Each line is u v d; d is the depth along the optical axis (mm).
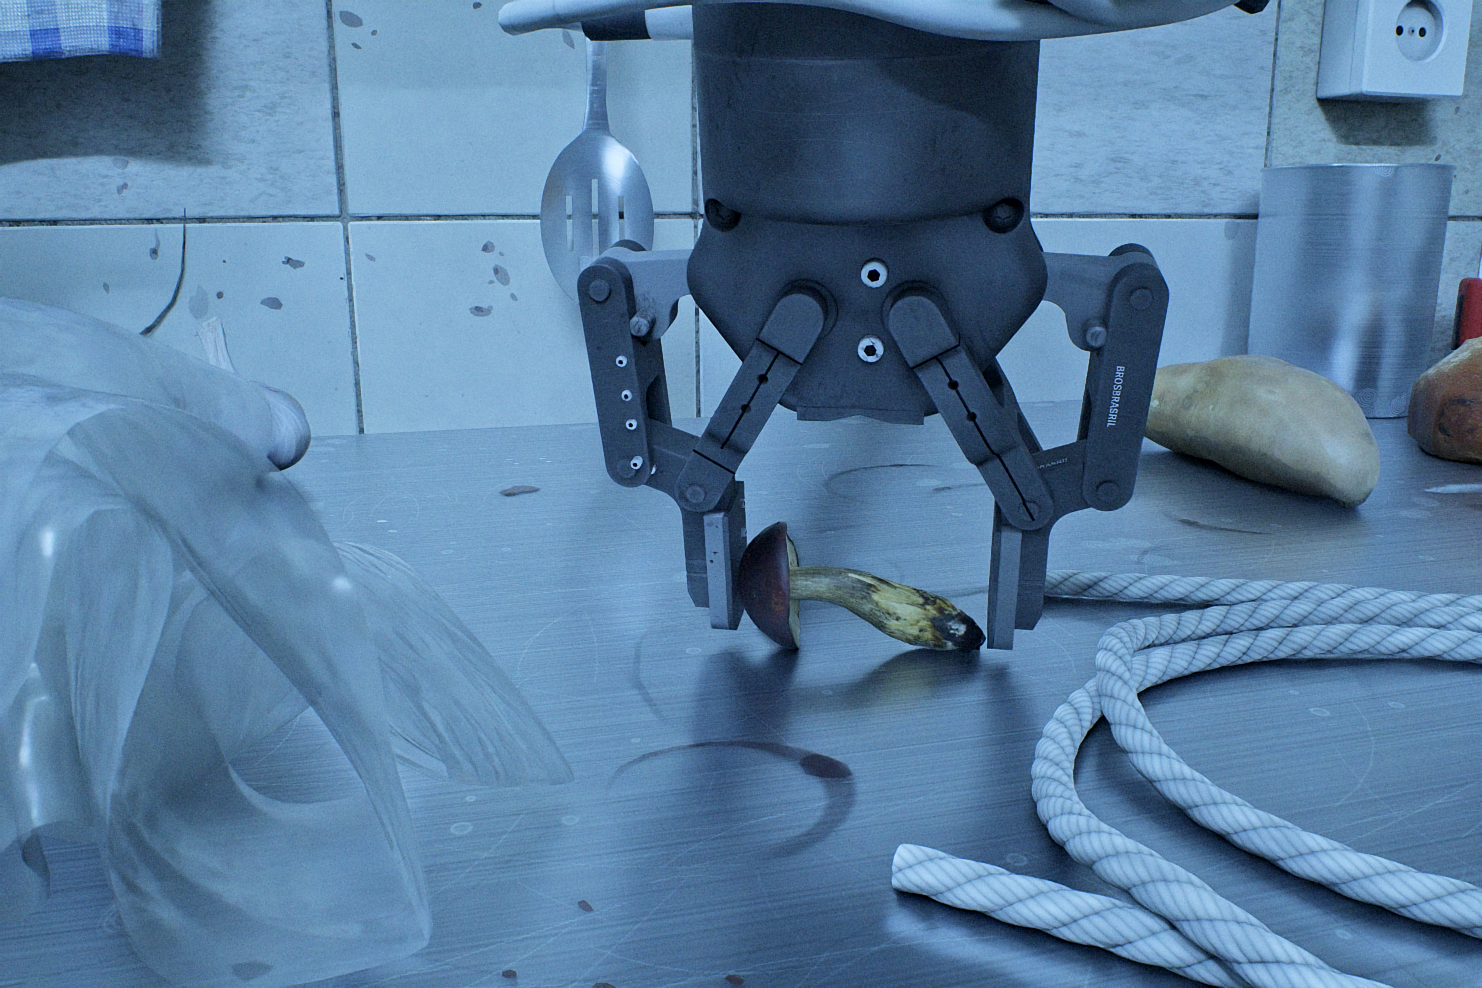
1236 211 762
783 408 711
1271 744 251
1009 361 743
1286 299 687
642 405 285
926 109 218
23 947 180
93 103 577
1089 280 255
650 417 307
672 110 653
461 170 631
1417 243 652
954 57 215
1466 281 766
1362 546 406
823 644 314
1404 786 231
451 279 643
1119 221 741
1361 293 659
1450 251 815
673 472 297
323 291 627
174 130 590
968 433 265
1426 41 729
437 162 627
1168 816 221
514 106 630
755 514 457
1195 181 749
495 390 663
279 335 626
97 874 202
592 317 276
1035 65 233
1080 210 733
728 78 228
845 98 217
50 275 590
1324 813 221
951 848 210
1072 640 316
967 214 235
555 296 660
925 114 218
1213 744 251
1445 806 222
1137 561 390
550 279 657
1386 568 379
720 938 184
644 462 291
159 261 602
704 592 312
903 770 241
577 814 223
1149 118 731
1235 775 237
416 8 606
